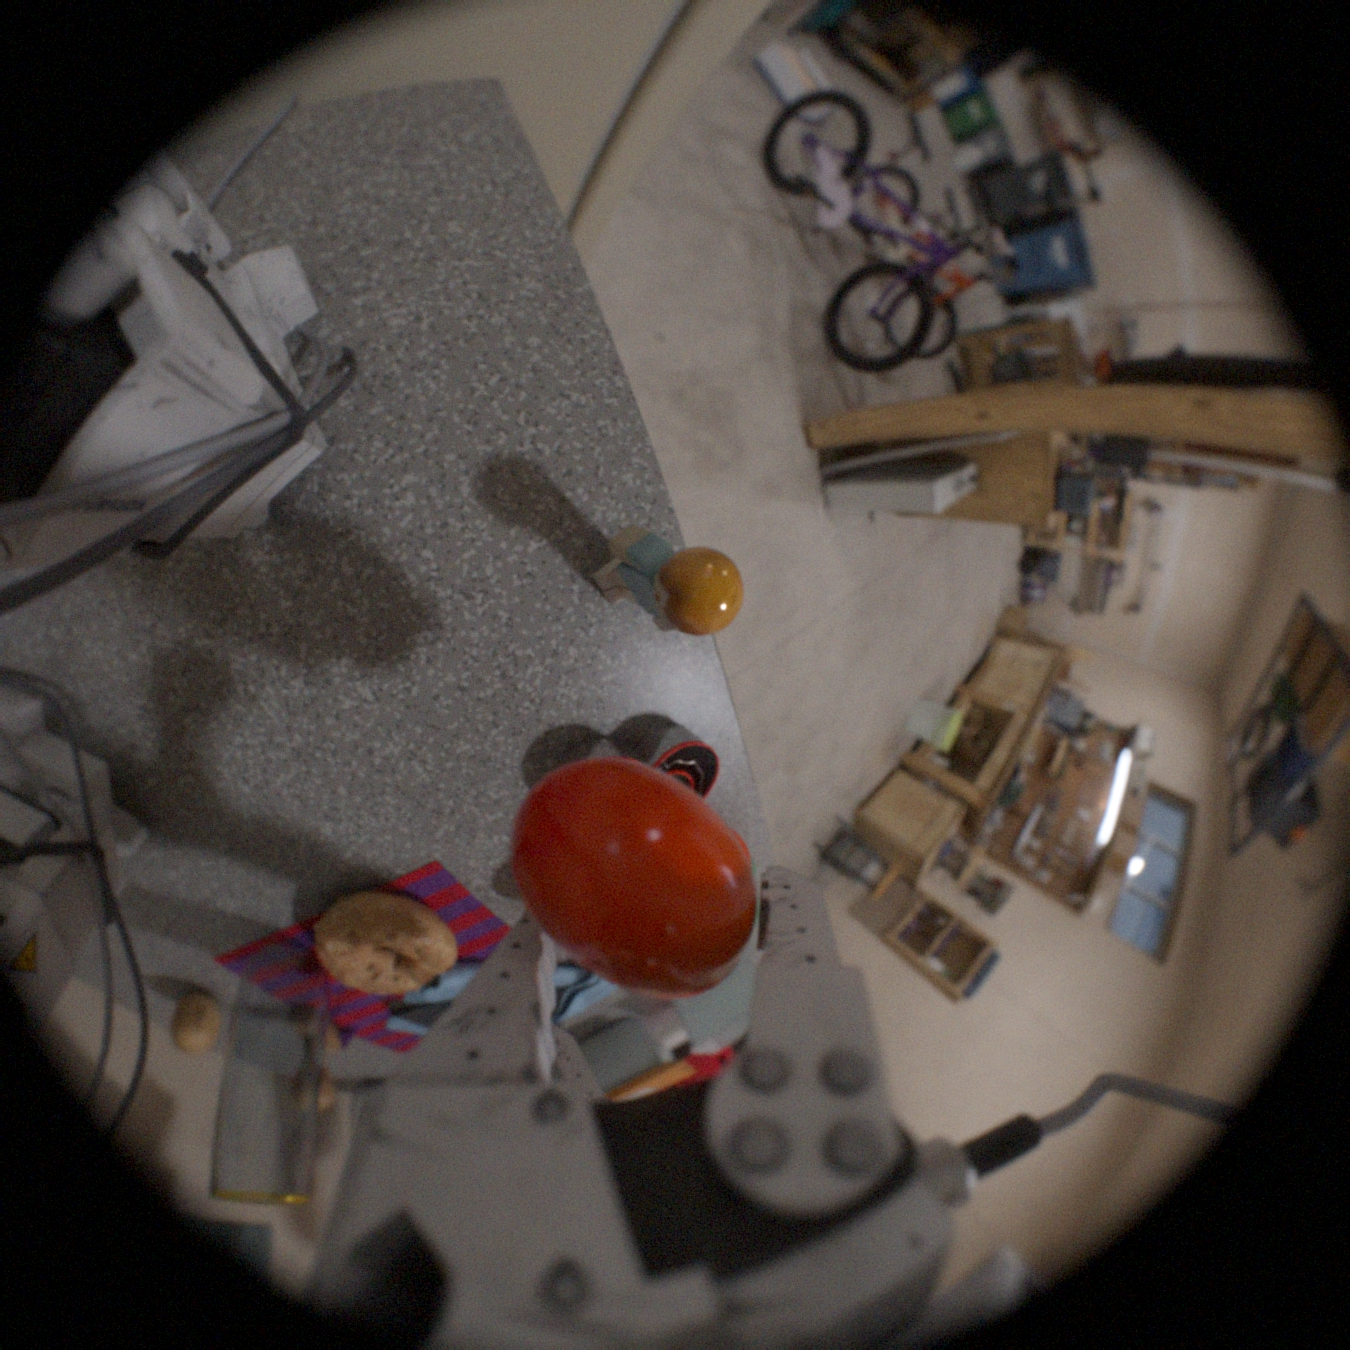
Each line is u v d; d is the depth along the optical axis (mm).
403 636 136
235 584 91
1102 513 2419
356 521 112
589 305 120
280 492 91
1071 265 995
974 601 2761
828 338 1128
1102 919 1294
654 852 59
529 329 115
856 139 435
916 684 2492
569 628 172
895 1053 1415
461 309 98
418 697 147
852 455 1425
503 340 112
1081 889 1538
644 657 198
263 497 67
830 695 1888
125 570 57
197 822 96
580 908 53
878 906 2333
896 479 1133
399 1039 197
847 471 1440
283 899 129
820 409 1259
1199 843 1052
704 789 226
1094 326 1378
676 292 843
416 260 79
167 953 82
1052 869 1792
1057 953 1346
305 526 101
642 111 93
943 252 596
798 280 991
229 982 110
